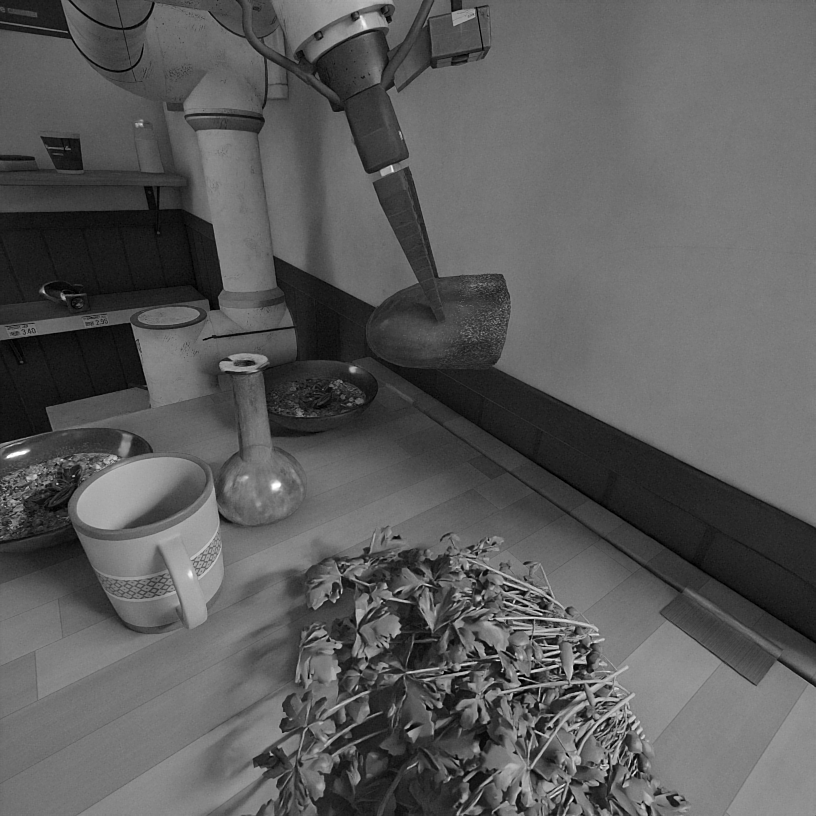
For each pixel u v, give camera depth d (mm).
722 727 324
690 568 443
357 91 340
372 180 705
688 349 406
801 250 331
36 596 388
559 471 560
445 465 563
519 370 567
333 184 795
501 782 226
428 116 580
